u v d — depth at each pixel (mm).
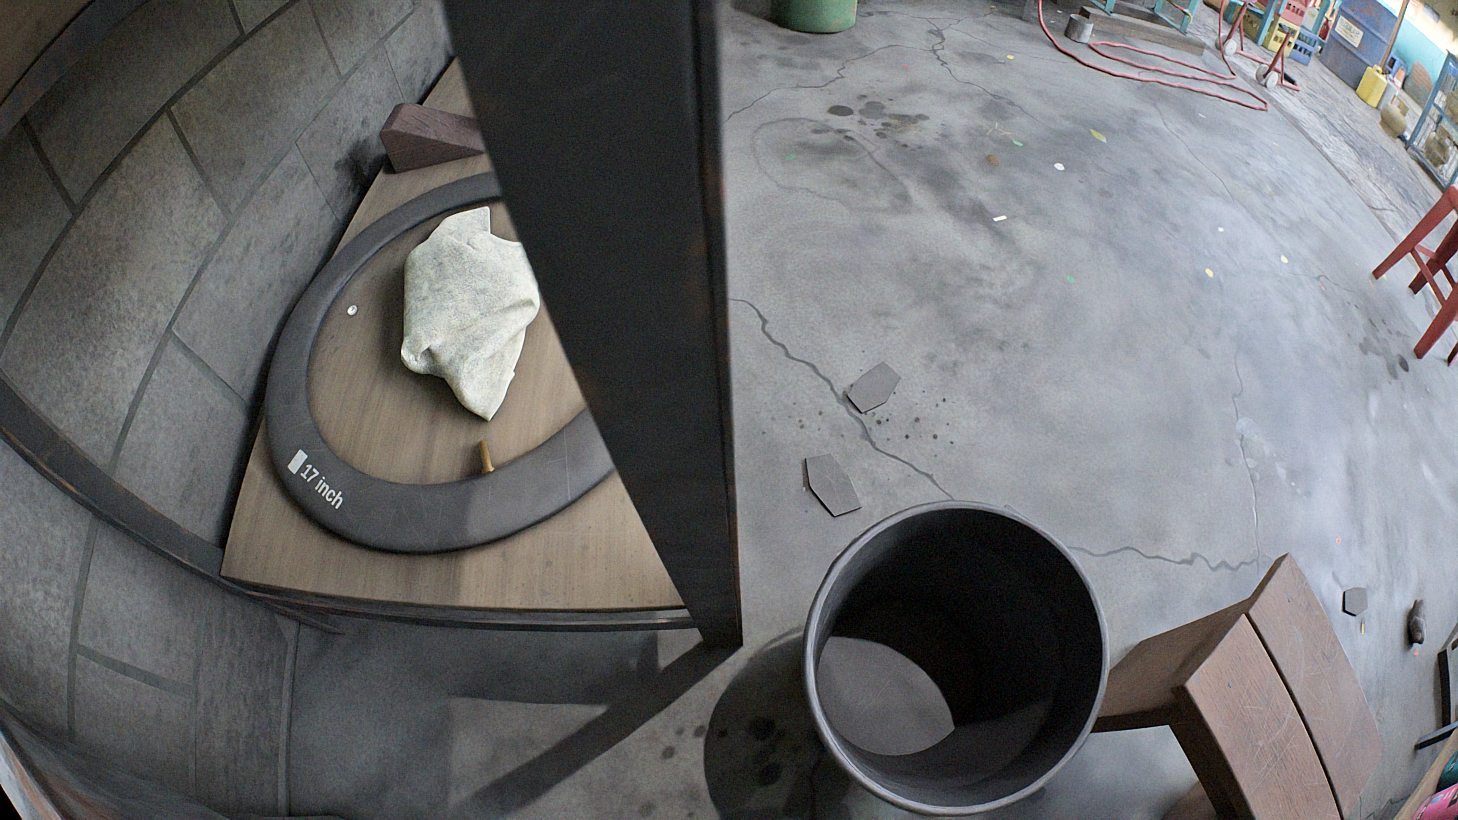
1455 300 649
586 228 99
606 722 521
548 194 92
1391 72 4122
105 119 273
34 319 206
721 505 212
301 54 606
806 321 867
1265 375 790
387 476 468
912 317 872
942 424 754
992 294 904
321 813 395
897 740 503
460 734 496
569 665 560
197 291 447
